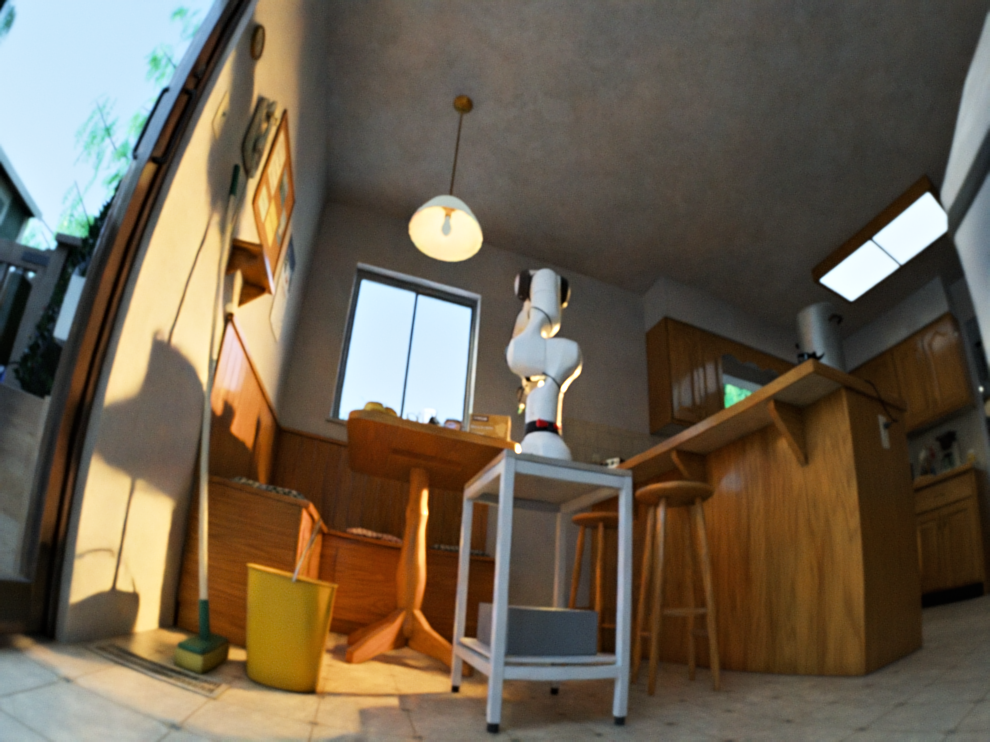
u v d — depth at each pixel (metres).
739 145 2.623
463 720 1.035
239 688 0.865
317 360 3.066
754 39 2.022
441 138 2.900
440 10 2.165
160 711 0.569
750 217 3.128
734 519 1.955
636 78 2.383
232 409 1.759
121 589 0.884
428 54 2.390
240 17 1.190
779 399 1.616
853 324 4.051
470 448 1.795
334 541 2.369
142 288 0.915
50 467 0.637
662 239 3.489
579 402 3.612
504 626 1.037
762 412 1.735
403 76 2.517
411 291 3.543
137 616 0.970
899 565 1.326
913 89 1.895
